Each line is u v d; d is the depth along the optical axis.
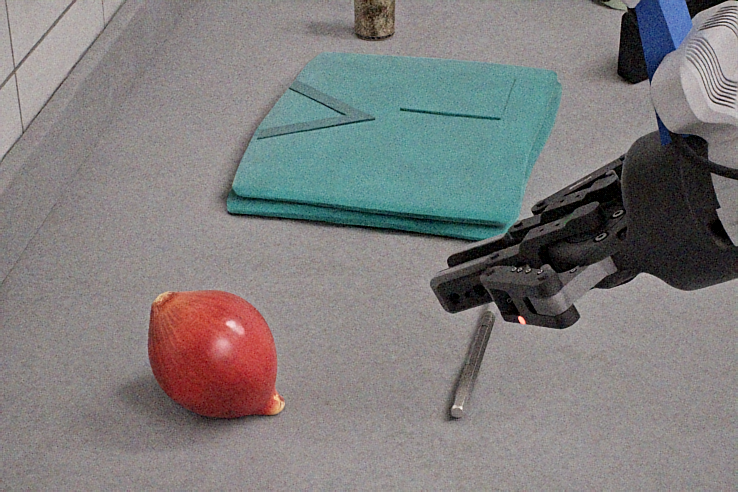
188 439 0.881
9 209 1.032
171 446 0.876
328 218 1.090
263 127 1.183
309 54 1.358
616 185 0.724
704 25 0.660
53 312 0.998
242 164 1.130
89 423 0.895
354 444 0.876
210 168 1.171
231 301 0.876
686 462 0.860
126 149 1.200
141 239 1.079
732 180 0.645
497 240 0.768
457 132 1.173
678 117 0.627
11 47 1.077
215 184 1.149
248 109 1.261
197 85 1.303
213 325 0.859
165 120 1.245
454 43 1.377
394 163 1.130
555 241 0.720
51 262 1.053
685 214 0.660
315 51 1.364
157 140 1.213
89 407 0.909
